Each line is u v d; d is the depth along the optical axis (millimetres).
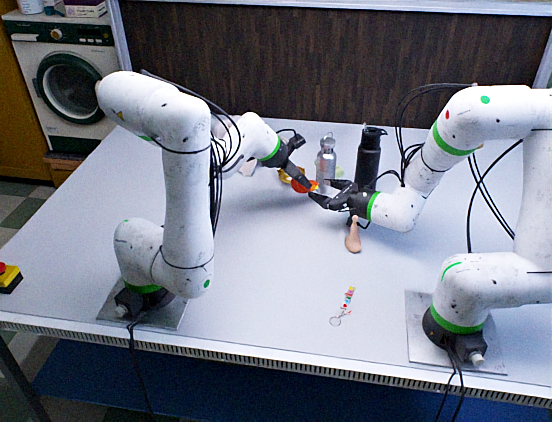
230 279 1409
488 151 2002
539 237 1083
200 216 1044
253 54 2085
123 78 994
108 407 1891
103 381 1733
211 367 1778
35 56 2519
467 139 1073
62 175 2933
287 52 2054
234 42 2066
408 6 1829
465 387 1131
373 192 1472
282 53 2060
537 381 1133
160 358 1811
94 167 1916
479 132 1044
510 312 1303
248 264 1460
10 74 2590
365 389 1702
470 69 1968
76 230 1596
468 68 1967
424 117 2131
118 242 1199
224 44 2079
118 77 1000
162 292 1297
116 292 1359
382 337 1238
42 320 1293
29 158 2951
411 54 1971
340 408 1644
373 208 1440
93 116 2631
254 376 1746
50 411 1878
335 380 1731
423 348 1200
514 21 1830
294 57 2062
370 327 1264
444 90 2041
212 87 2215
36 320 1293
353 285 1387
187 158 953
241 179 1840
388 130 2158
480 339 1141
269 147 1422
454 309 1121
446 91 2042
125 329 1267
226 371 1764
